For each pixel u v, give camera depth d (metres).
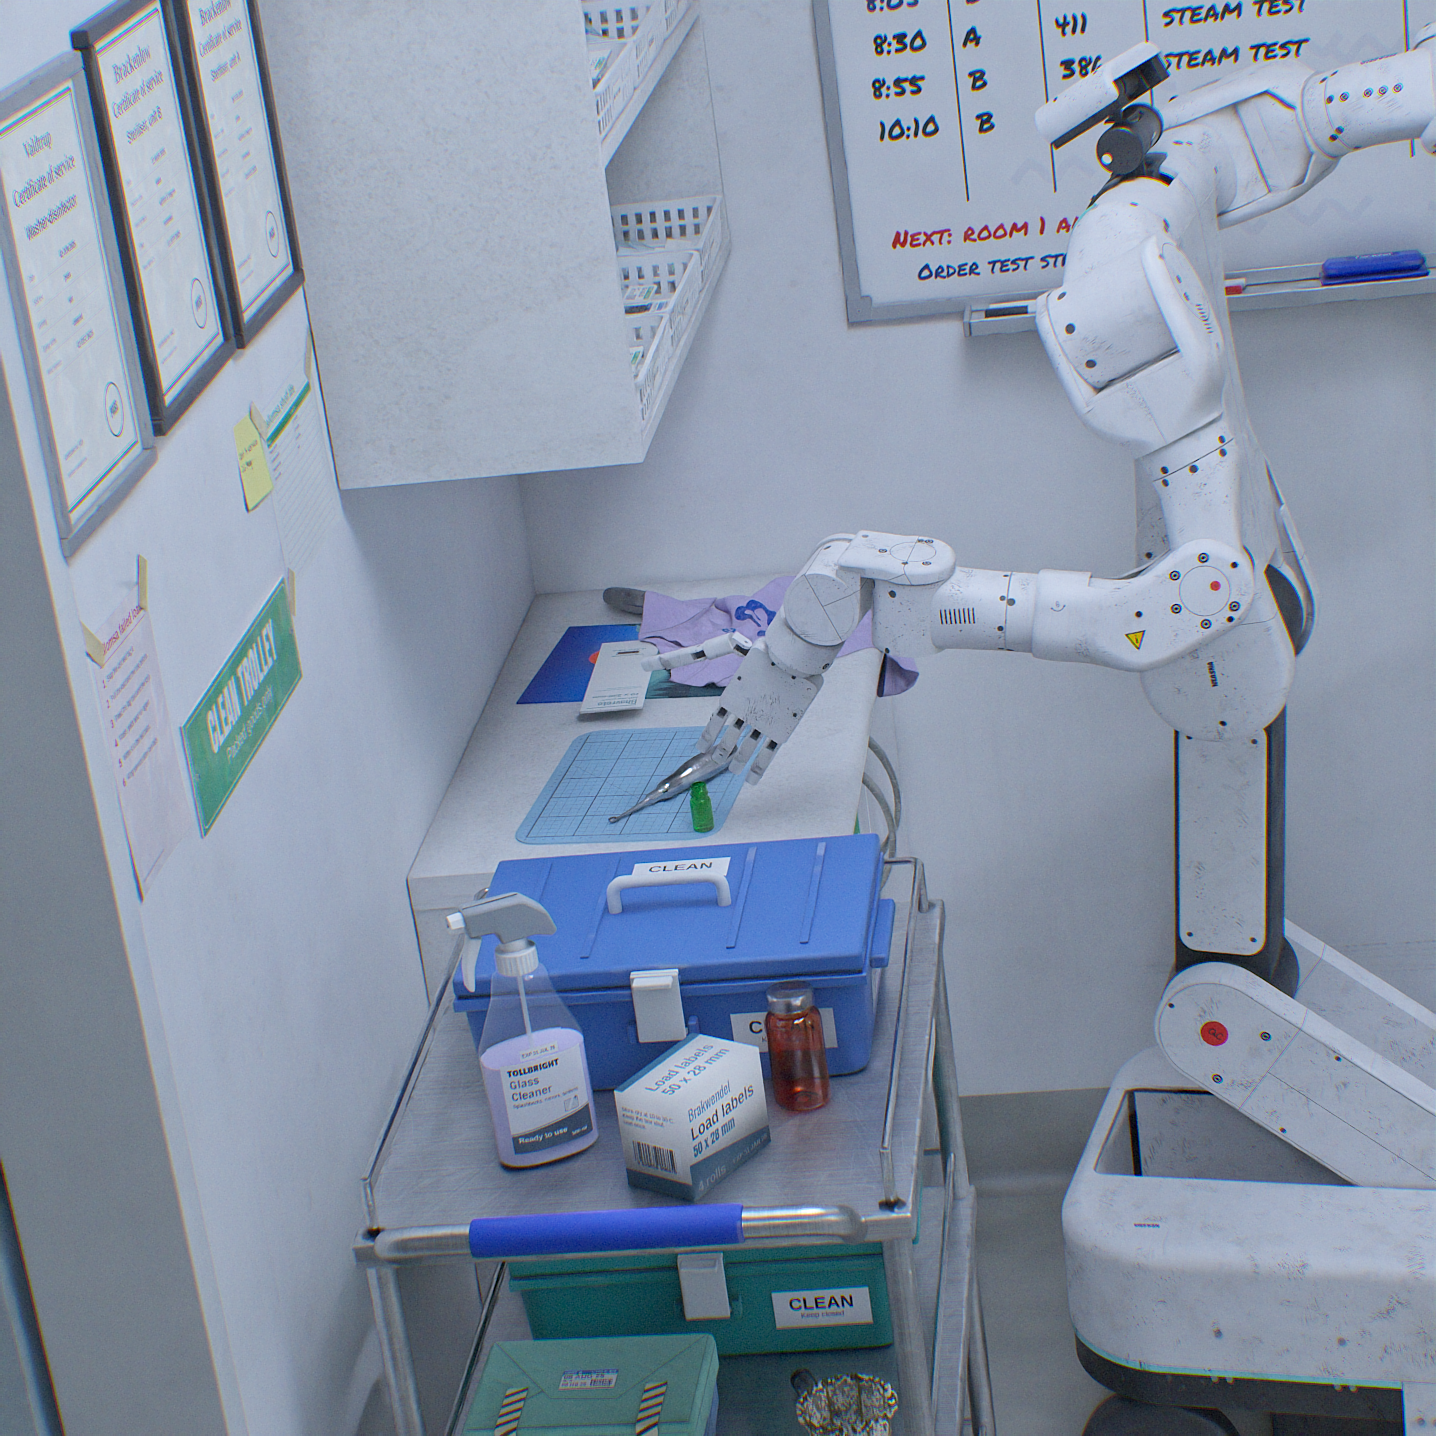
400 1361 2.779
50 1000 2.480
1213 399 3.076
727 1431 2.981
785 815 3.380
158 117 2.696
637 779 3.515
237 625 2.834
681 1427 2.859
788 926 2.908
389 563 3.391
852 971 2.855
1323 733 4.099
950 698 4.133
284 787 2.939
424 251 3.107
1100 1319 3.541
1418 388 3.924
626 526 4.092
